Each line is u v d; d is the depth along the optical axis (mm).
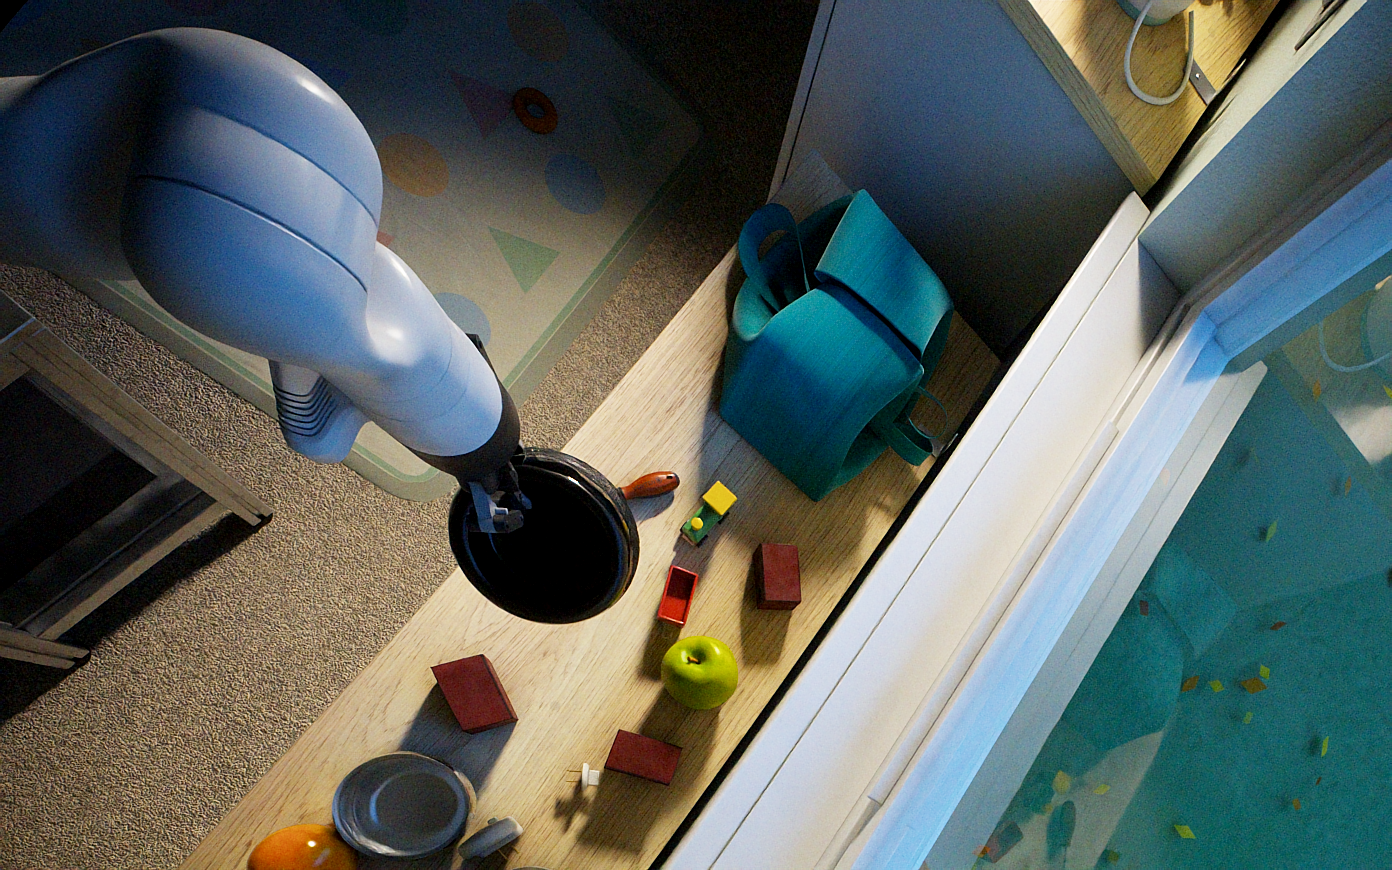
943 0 855
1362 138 684
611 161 1461
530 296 1402
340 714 785
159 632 1201
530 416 1406
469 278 1364
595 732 880
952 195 1041
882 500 1033
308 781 775
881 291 872
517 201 1396
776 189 1203
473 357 420
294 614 1266
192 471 1037
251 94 259
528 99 1390
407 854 791
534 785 855
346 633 1293
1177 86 885
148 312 1192
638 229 1480
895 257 885
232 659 1235
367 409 401
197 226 258
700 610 930
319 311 286
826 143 1084
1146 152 867
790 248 928
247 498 1166
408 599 1328
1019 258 1062
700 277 1534
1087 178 926
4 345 716
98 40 1159
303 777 773
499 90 1386
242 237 263
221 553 1231
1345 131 687
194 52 253
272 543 1256
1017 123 918
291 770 769
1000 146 952
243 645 1240
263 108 261
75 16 1143
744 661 953
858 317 873
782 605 946
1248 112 747
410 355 354
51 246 285
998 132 939
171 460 993
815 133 1081
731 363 889
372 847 778
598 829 882
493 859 839
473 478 500
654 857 907
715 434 939
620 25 1475
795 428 897
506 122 1390
